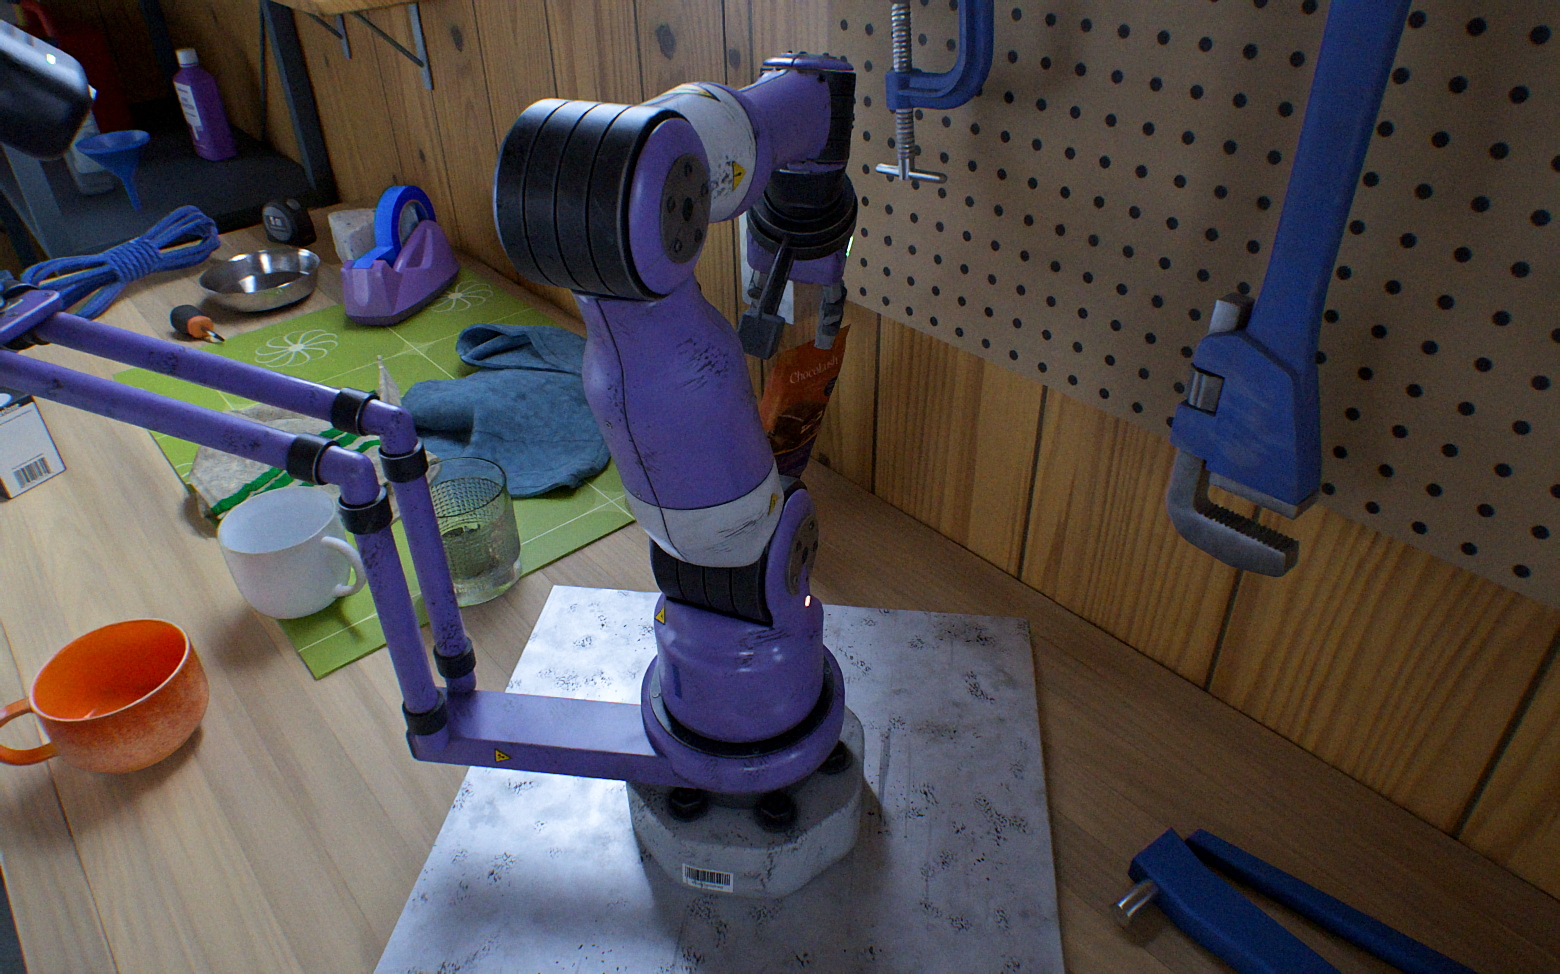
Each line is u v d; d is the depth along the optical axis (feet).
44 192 5.144
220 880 2.106
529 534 3.039
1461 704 1.975
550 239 1.121
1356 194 1.700
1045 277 2.260
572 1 3.433
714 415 1.359
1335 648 2.142
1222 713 2.387
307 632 2.714
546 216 1.108
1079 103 2.035
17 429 3.264
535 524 3.079
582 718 1.981
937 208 2.427
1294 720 2.288
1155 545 2.409
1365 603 2.052
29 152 1.614
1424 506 1.805
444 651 1.980
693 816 1.944
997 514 2.785
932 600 2.752
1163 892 1.948
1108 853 2.090
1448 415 1.717
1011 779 2.179
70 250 5.318
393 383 3.596
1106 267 2.130
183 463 3.427
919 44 2.285
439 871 2.040
